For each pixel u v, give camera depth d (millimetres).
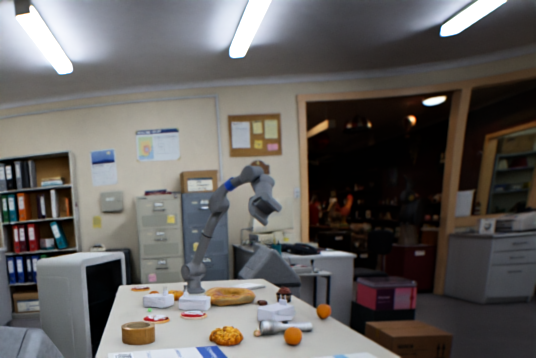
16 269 5330
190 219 4494
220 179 4919
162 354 1160
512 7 3242
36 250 5157
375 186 9289
